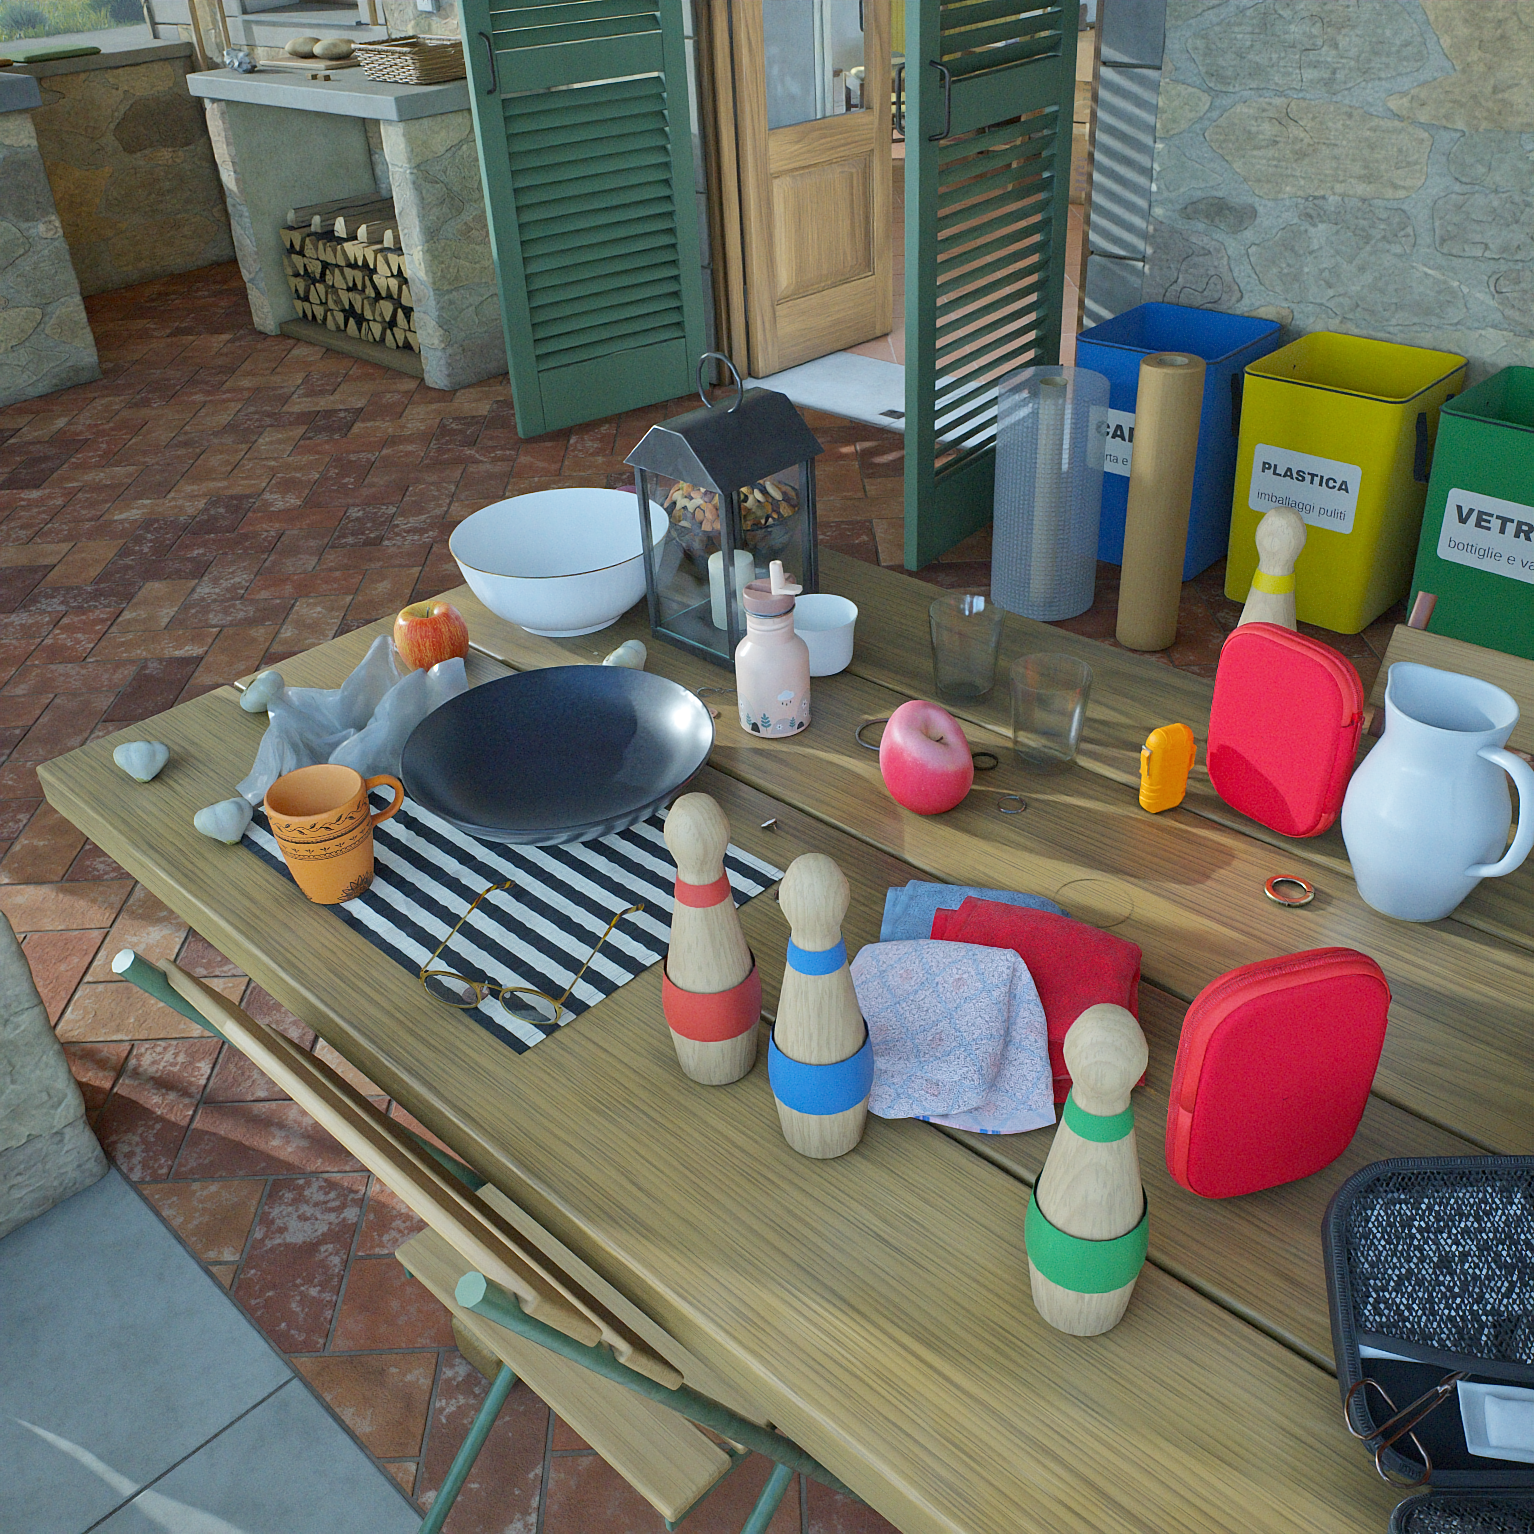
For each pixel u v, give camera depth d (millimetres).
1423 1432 751
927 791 1227
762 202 4429
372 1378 1686
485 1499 1554
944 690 1448
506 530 1666
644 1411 1120
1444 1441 748
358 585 3530
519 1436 1615
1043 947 1023
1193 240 3332
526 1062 1034
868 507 3777
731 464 1399
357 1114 972
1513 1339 738
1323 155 3048
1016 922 1040
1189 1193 907
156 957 2359
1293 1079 844
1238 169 3191
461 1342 1674
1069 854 1210
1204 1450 763
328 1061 2137
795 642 1358
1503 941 1091
